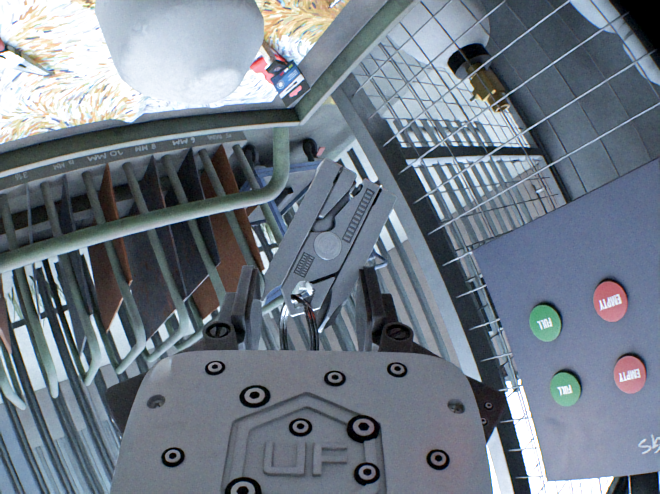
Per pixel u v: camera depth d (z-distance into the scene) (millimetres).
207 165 2115
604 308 385
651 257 317
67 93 398
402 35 598
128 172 1935
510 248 483
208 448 109
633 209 320
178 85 264
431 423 109
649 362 346
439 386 119
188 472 104
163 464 107
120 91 437
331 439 109
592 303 402
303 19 416
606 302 380
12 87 344
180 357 137
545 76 846
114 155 1889
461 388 118
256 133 2373
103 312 2556
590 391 429
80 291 1740
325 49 493
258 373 128
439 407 113
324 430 111
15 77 333
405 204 611
